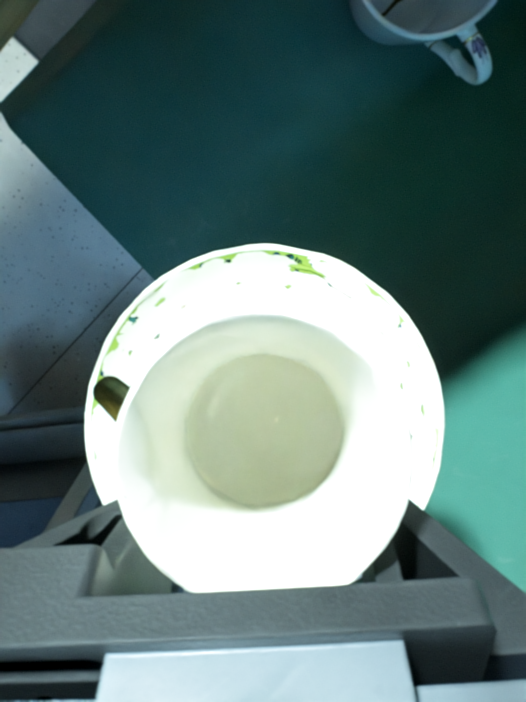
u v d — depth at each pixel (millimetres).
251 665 71
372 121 424
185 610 76
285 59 411
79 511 553
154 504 110
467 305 428
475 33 323
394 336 176
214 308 180
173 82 416
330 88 417
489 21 396
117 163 432
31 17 790
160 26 405
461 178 435
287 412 176
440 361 419
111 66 412
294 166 435
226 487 168
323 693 67
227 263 176
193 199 441
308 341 112
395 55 408
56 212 896
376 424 111
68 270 926
